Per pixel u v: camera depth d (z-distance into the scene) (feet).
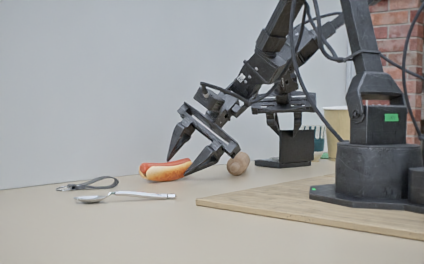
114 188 3.222
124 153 3.816
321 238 2.048
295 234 2.107
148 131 3.992
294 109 4.149
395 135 2.770
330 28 3.866
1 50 3.072
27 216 2.371
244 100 3.549
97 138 3.626
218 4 4.584
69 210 2.522
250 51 4.970
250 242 1.970
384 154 2.587
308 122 5.855
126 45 3.799
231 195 2.806
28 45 3.203
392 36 10.012
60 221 2.279
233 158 3.618
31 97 3.230
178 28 4.208
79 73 3.495
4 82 3.092
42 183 3.307
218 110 3.466
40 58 3.269
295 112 4.217
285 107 4.173
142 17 3.909
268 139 5.251
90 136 3.580
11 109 3.131
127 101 3.823
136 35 3.869
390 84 2.807
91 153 3.591
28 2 3.194
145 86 3.954
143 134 3.954
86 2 3.520
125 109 3.811
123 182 3.484
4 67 3.089
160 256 1.767
